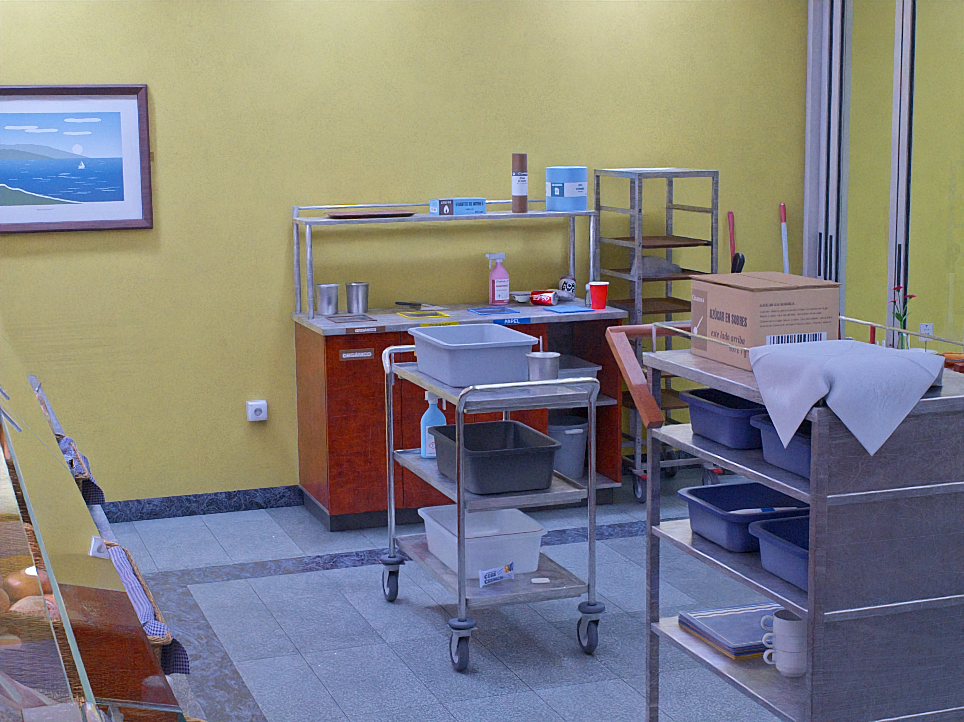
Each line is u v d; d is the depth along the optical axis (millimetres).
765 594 3211
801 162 7976
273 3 6973
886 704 3132
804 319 3396
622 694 4929
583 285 7669
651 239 7646
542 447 5199
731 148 7833
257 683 5058
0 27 6606
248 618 5709
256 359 7176
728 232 7894
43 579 2784
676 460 7369
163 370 7041
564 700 4885
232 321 7114
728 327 3450
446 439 5340
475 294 7488
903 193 7224
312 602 5887
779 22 7822
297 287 7148
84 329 6899
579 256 7640
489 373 5352
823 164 7926
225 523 7034
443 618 5686
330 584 6109
